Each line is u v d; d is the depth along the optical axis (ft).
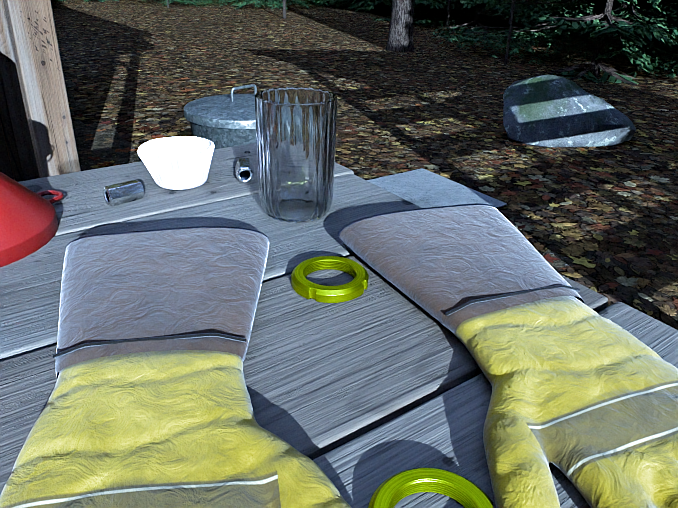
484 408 0.916
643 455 0.761
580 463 0.755
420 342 1.073
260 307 1.163
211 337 0.954
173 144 1.833
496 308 1.065
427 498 0.756
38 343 1.031
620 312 1.189
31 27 3.942
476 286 1.125
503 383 0.892
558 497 0.761
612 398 0.855
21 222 1.329
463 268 1.184
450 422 0.886
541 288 1.116
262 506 0.688
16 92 7.053
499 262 1.208
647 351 0.978
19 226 1.319
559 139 11.694
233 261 1.178
